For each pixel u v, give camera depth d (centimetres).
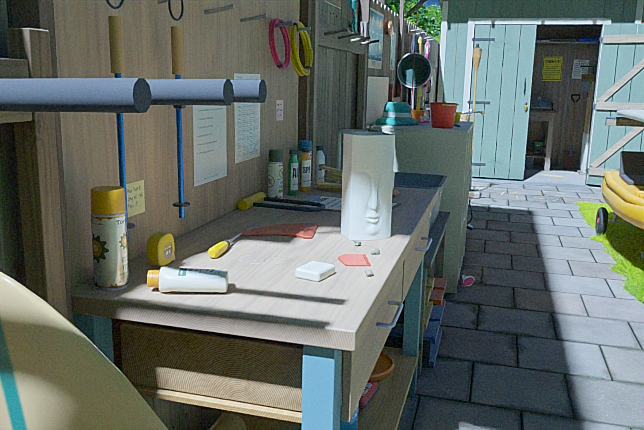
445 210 379.7
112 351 131.0
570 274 431.7
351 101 366.0
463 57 820.1
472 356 299.5
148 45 145.7
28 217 108.9
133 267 139.7
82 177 125.9
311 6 259.7
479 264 450.8
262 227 176.0
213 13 176.8
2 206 110.9
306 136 262.7
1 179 110.2
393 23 482.8
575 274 432.2
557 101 962.9
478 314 358.6
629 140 769.4
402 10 502.4
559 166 974.0
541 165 986.7
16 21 108.6
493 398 260.1
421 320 272.2
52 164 109.7
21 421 69.5
